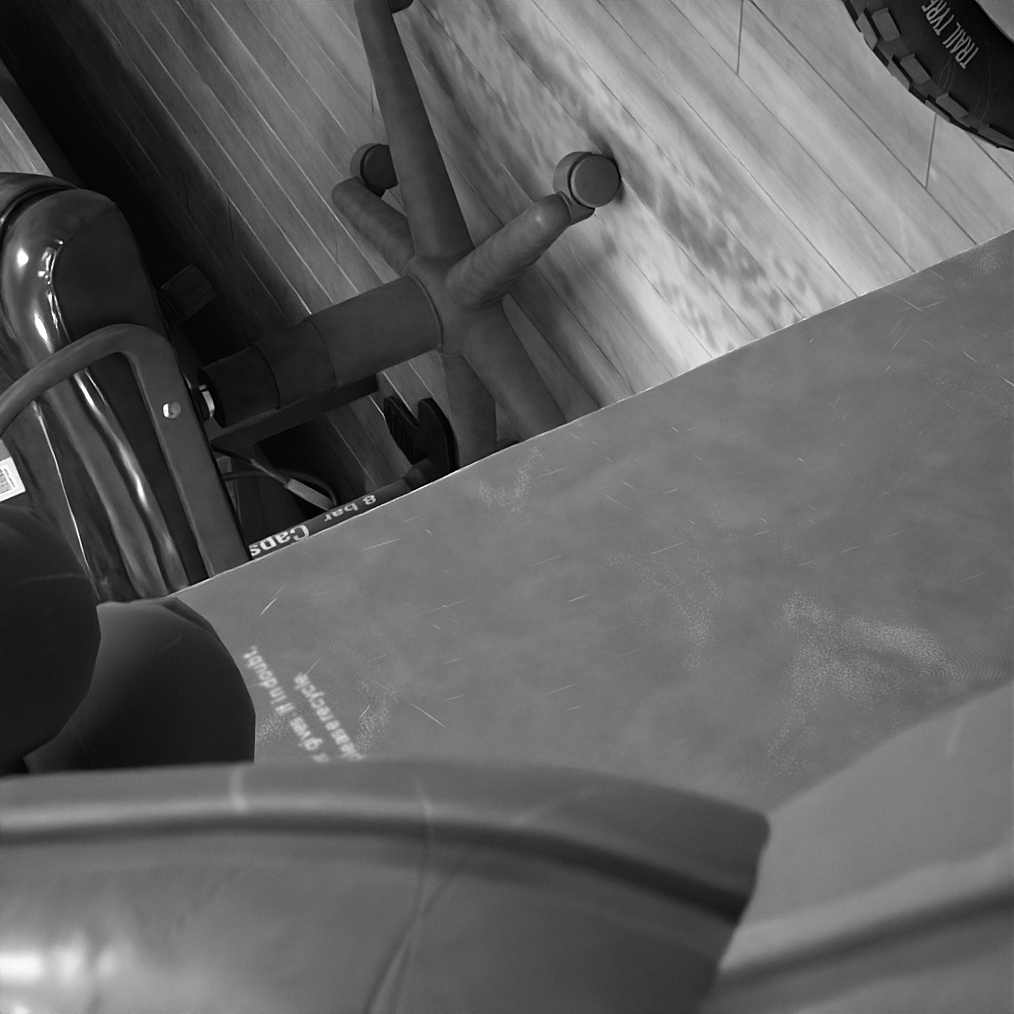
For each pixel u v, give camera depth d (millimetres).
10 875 50
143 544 2707
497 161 3028
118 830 50
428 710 479
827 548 499
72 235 2630
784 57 2356
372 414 3795
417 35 3092
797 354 531
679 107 2574
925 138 2202
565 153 2852
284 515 4297
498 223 3097
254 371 2935
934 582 492
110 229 2642
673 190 2656
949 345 531
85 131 4598
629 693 479
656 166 2669
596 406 3050
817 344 533
